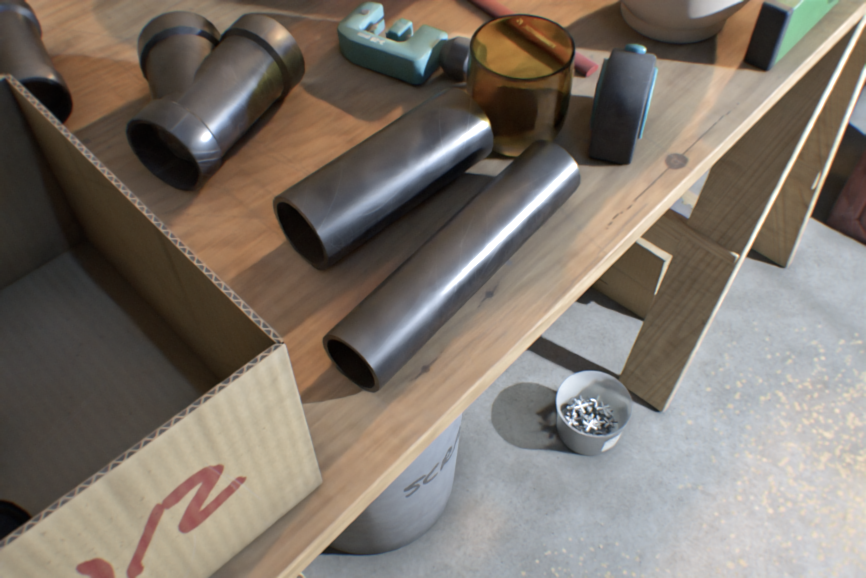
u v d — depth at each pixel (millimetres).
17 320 584
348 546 1238
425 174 614
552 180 608
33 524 345
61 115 702
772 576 1242
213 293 430
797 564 1252
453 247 565
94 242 613
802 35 761
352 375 558
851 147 1766
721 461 1351
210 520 443
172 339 574
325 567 1257
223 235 634
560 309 602
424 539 1280
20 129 538
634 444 1370
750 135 1086
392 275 559
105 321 583
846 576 1241
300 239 623
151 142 660
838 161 1742
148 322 582
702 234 1196
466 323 585
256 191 660
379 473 520
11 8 719
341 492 512
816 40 763
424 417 542
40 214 586
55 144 515
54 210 593
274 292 602
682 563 1255
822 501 1309
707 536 1279
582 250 622
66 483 513
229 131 646
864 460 1349
